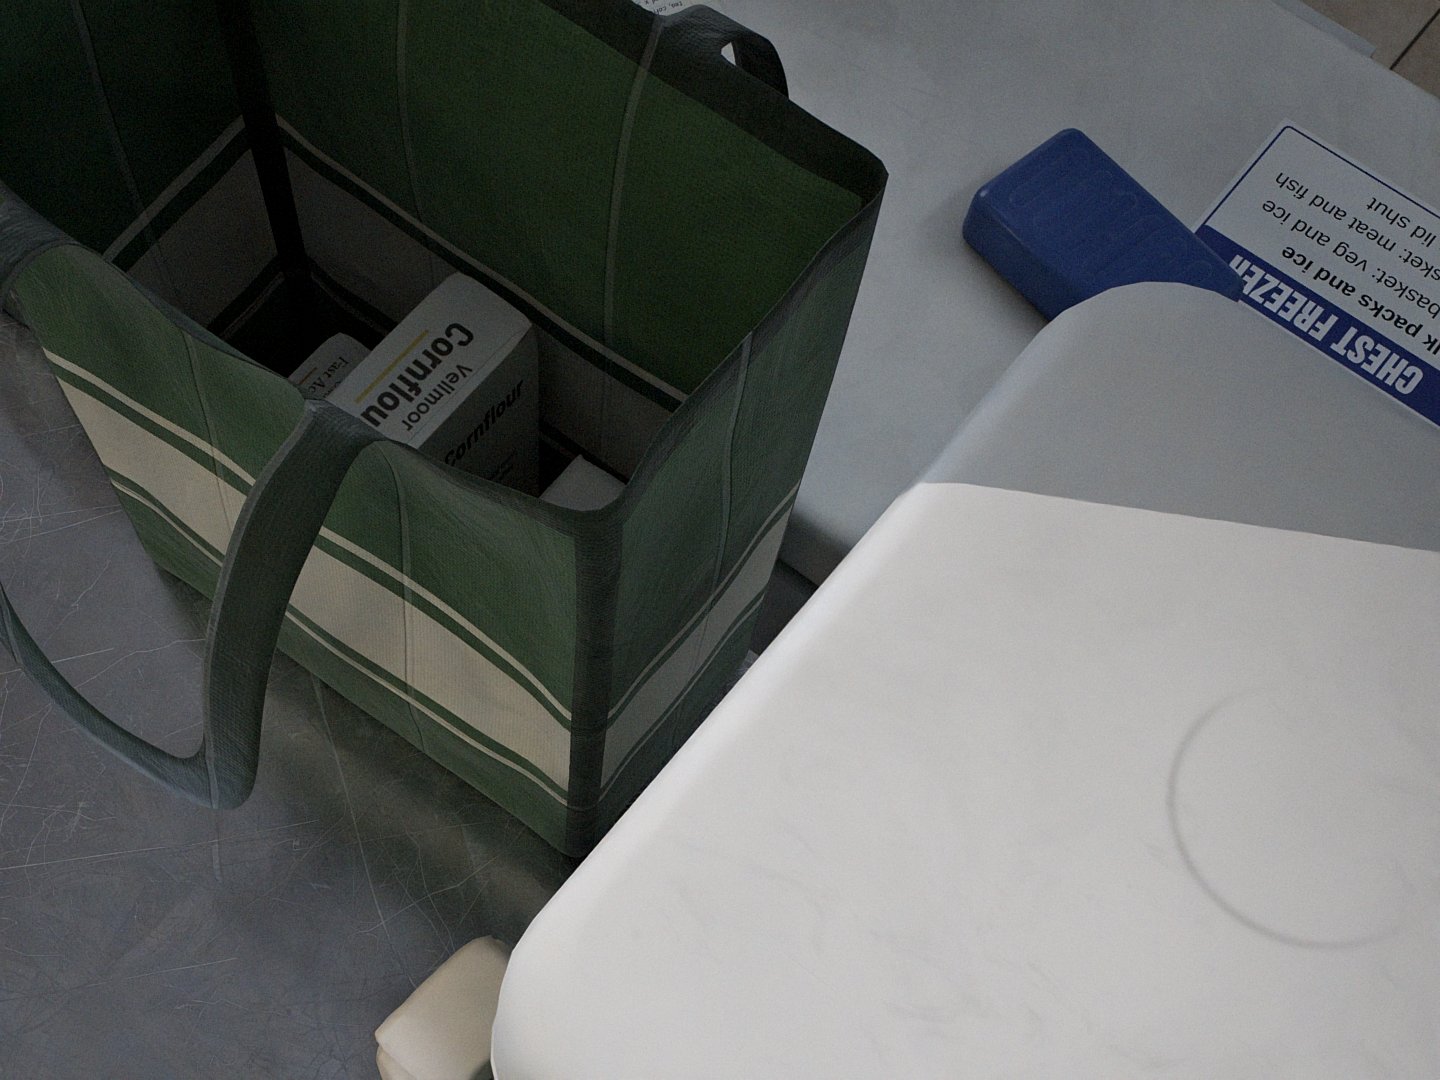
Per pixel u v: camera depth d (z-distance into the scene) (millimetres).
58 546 685
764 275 447
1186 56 829
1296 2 865
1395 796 283
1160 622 292
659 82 415
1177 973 274
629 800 647
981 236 776
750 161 414
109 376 516
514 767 581
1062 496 300
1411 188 807
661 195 443
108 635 673
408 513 466
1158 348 309
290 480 377
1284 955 275
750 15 833
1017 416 304
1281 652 291
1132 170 808
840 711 287
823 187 406
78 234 518
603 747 521
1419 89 827
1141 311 312
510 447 570
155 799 653
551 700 497
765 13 833
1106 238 755
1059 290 756
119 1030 625
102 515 689
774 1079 268
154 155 527
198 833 649
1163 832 281
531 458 595
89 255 415
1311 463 302
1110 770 284
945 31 832
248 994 630
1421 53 1899
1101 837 280
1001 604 293
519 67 441
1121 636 292
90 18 457
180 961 634
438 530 461
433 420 509
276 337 662
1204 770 284
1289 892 278
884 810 281
